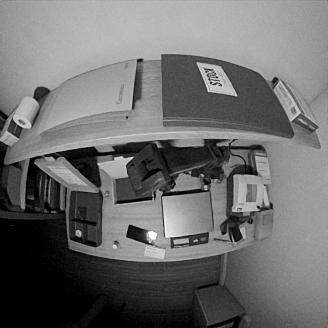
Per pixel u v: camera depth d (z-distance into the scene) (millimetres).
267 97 179
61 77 220
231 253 1100
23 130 211
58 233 1384
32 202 594
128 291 1159
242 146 786
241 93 177
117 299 1098
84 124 190
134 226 597
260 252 636
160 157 249
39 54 97
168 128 180
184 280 1205
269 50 123
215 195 633
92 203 636
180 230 551
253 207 500
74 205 621
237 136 186
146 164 293
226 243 557
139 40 180
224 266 1142
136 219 614
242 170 663
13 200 281
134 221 611
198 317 664
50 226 1409
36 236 1330
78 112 164
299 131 180
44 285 948
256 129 167
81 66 214
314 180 262
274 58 139
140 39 177
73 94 176
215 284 1116
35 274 1005
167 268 1269
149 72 221
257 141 694
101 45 171
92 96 169
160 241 580
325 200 163
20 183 352
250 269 681
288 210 456
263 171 580
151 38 177
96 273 1232
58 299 879
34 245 1264
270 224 516
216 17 95
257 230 536
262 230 513
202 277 1202
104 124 187
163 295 1138
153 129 180
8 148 203
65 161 353
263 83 194
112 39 163
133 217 617
